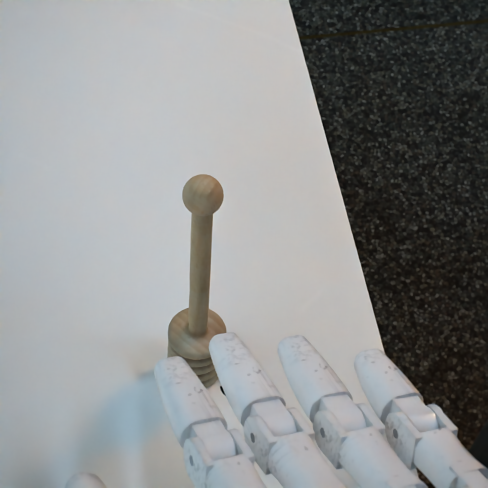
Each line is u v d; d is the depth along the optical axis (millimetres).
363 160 1439
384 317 1315
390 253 1365
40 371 445
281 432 348
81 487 276
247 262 481
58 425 434
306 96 535
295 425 350
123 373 448
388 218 1393
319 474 329
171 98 527
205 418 345
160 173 503
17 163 499
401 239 1377
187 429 344
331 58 1530
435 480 342
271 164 511
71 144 508
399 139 1463
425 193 1418
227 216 493
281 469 336
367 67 1527
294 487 329
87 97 523
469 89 1520
